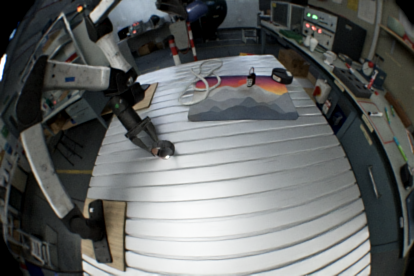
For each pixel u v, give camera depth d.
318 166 0.333
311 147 0.368
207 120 0.468
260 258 0.237
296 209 0.285
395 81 0.345
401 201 0.149
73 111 1.156
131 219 0.323
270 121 0.440
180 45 2.893
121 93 0.311
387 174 0.260
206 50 2.820
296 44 0.797
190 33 1.424
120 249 0.254
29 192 1.217
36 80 0.080
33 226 0.760
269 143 0.405
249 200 0.316
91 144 1.615
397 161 0.225
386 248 0.147
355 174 0.471
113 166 0.415
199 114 0.489
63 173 1.391
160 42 3.397
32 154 0.103
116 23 3.057
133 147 0.449
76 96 0.951
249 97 0.511
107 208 0.321
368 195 0.362
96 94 1.269
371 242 0.254
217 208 0.315
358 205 0.242
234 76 0.608
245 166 0.366
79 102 1.079
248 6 3.163
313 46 0.667
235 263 0.238
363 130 0.408
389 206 0.217
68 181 1.297
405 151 0.224
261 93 0.519
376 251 0.200
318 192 0.295
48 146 1.950
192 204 0.326
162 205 0.331
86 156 1.500
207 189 0.344
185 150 0.416
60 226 0.907
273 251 0.242
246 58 0.725
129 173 0.401
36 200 1.107
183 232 0.289
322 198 0.284
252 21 3.640
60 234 0.840
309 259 0.209
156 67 2.649
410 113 0.261
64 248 0.739
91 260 0.228
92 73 0.217
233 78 0.599
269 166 0.357
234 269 0.230
